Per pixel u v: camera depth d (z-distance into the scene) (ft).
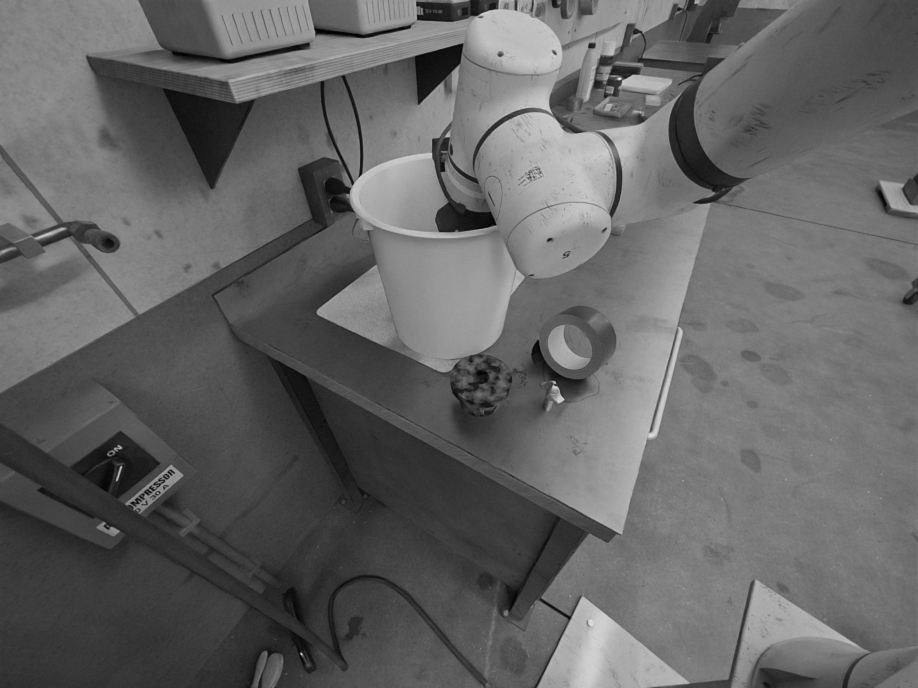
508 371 1.881
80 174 1.585
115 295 1.849
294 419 3.324
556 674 3.406
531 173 1.121
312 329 2.368
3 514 1.771
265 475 3.263
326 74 1.434
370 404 2.036
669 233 3.199
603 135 1.206
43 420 1.711
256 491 3.238
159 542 1.014
